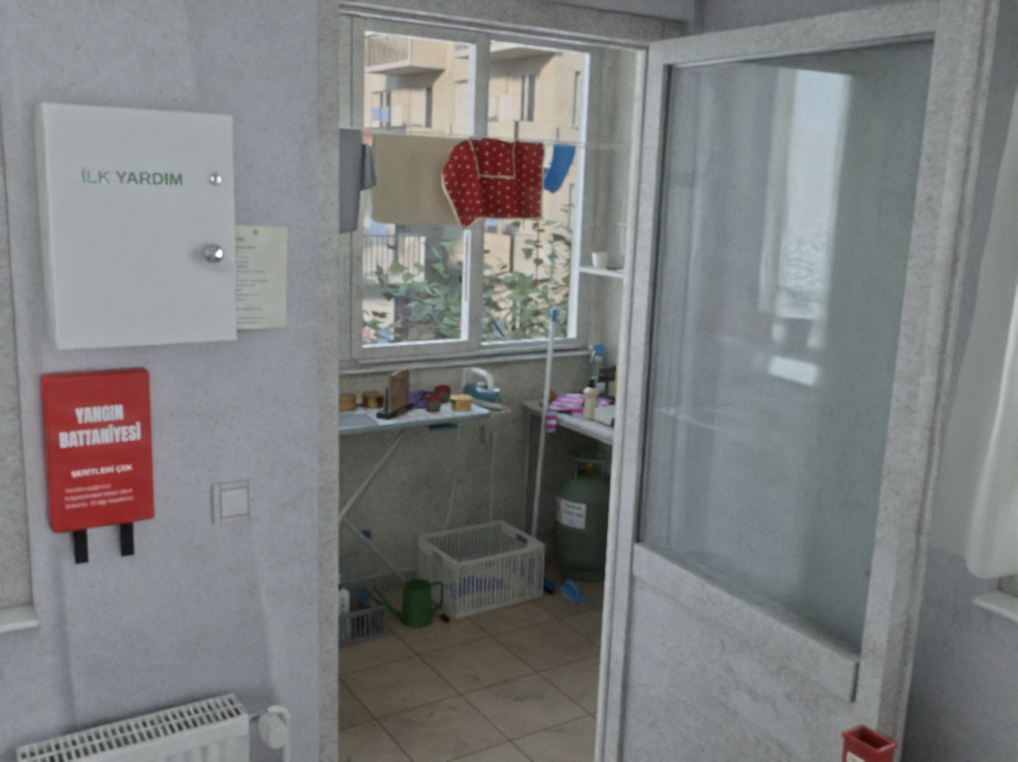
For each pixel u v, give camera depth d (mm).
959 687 1920
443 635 3883
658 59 2262
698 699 2320
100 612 1848
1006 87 1749
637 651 2517
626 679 2568
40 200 1636
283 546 2027
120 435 1766
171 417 1851
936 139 1654
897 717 1870
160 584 1901
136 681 1911
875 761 1446
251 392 1927
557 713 3346
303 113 1879
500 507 4555
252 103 1823
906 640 1840
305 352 1973
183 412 1862
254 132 1835
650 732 2493
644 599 2476
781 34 1935
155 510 1868
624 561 2516
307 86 1873
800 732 2041
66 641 1824
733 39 2050
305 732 2140
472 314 4272
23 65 1610
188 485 1894
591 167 4508
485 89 4135
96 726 1885
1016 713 1823
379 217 3652
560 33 2227
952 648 1927
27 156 1638
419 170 3709
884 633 1819
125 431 1769
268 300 1910
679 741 2393
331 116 1941
